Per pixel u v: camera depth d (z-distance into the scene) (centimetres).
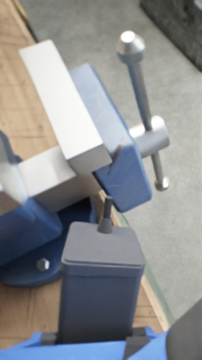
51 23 180.8
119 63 165.6
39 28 179.4
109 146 21.1
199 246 122.6
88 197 32.2
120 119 22.4
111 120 22.0
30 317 29.3
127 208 28.8
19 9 66.6
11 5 48.1
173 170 137.2
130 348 11.3
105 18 181.1
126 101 154.4
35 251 30.1
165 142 29.0
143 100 24.2
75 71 24.2
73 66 166.9
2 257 27.8
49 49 22.2
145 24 177.4
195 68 161.0
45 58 21.8
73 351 12.5
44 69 21.4
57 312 29.4
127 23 178.6
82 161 19.1
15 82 41.9
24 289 30.4
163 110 150.9
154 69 162.3
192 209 129.2
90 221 31.1
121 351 12.8
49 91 20.5
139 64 21.1
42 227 26.9
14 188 19.8
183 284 117.0
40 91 20.6
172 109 150.8
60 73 21.2
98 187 28.9
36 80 21.0
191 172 136.3
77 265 14.8
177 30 157.5
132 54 19.5
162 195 132.6
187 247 122.7
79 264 14.9
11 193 18.8
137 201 28.6
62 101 20.1
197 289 116.0
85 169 20.0
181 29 153.1
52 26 179.9
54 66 21.5
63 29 178.9
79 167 19.5
